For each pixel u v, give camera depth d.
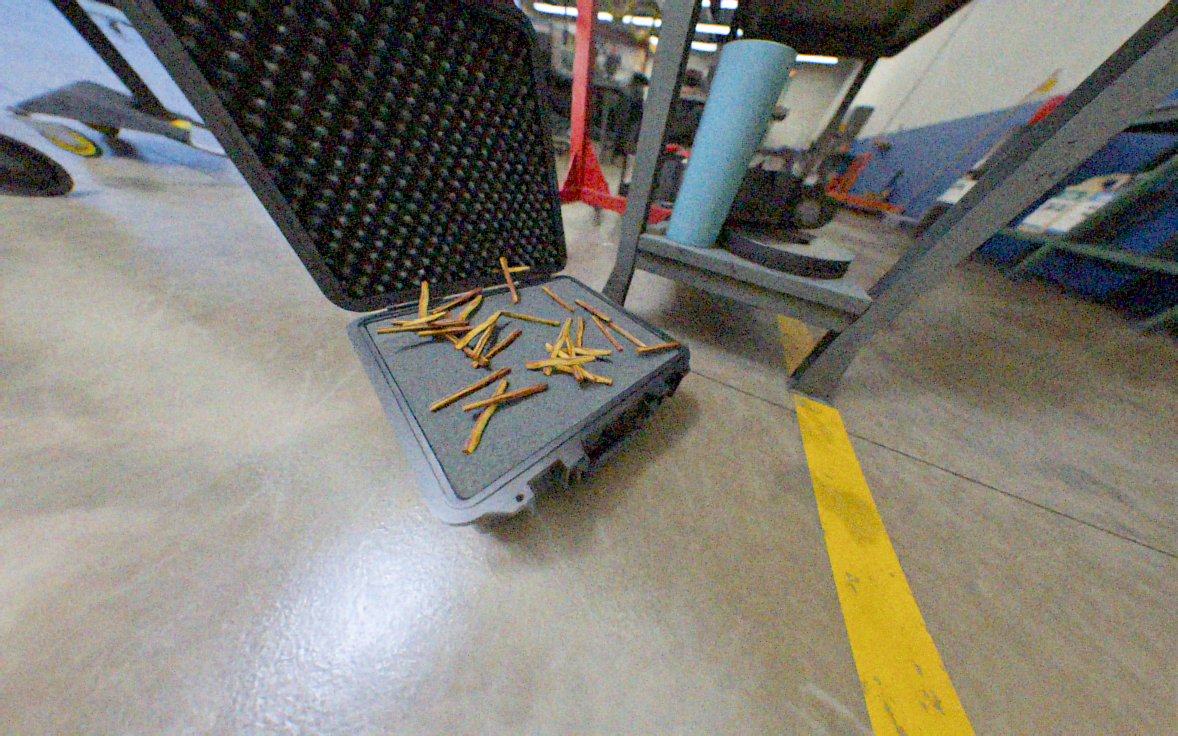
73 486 0.302
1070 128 0.314
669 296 0.913
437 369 0.315
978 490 0.494
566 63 4.371
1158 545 0.472
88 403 0.365
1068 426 0.691
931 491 0.475
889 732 0.261
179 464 0.328
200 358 0.438
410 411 0.267
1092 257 2.059
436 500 0.212
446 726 0.221
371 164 0.337
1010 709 0.290
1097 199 1.896
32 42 2.138
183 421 0.364
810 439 0.519
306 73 0.280
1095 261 2.036
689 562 0.332
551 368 0.337
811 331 0.882
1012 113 3.233
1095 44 2.789
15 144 0.674
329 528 0.301
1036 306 1.510
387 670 0.237
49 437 0.332
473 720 0.225
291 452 0.354
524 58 0.409
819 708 0.263
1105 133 0.310
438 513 0.206
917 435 0.579
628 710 0.241
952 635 0.326
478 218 0.441
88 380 0.387
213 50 0.254
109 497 0.299
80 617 0.241
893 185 4.788
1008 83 3.494
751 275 0.513
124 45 3.263
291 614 0.253
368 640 0.247
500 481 0.230
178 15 0.241
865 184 5.800
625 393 0.334
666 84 0.412
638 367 0.379
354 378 0.455
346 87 0.308
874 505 0.435
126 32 4.500
